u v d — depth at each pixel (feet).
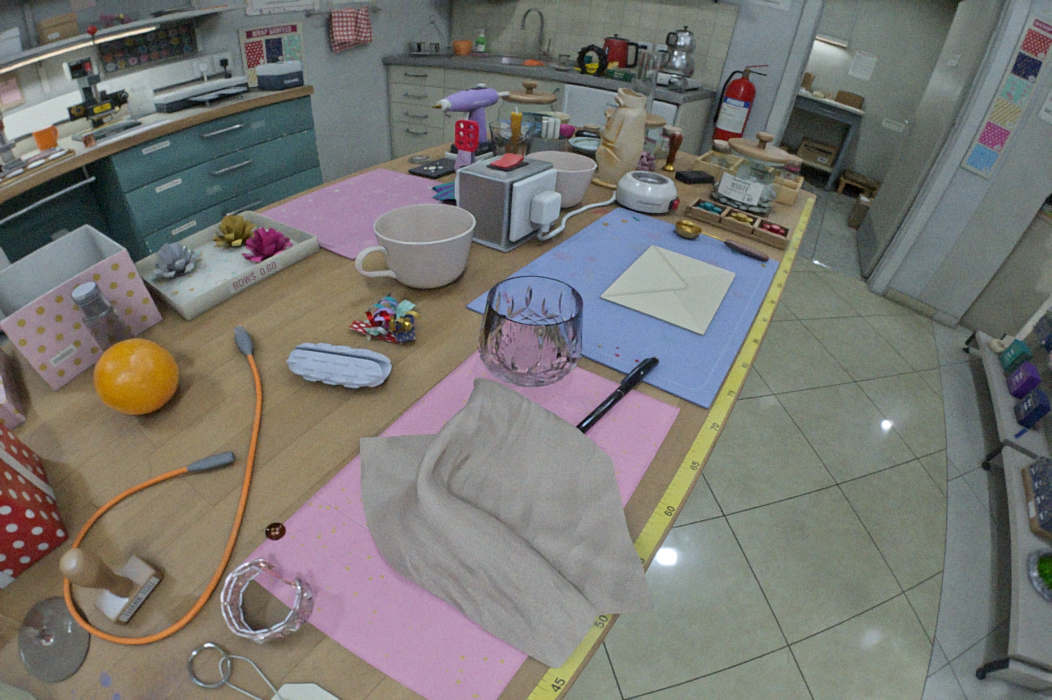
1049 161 4.587
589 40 7.290
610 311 1.572
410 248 1.386
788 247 2.170
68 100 3.532
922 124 6.816
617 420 1.234
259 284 1.552
